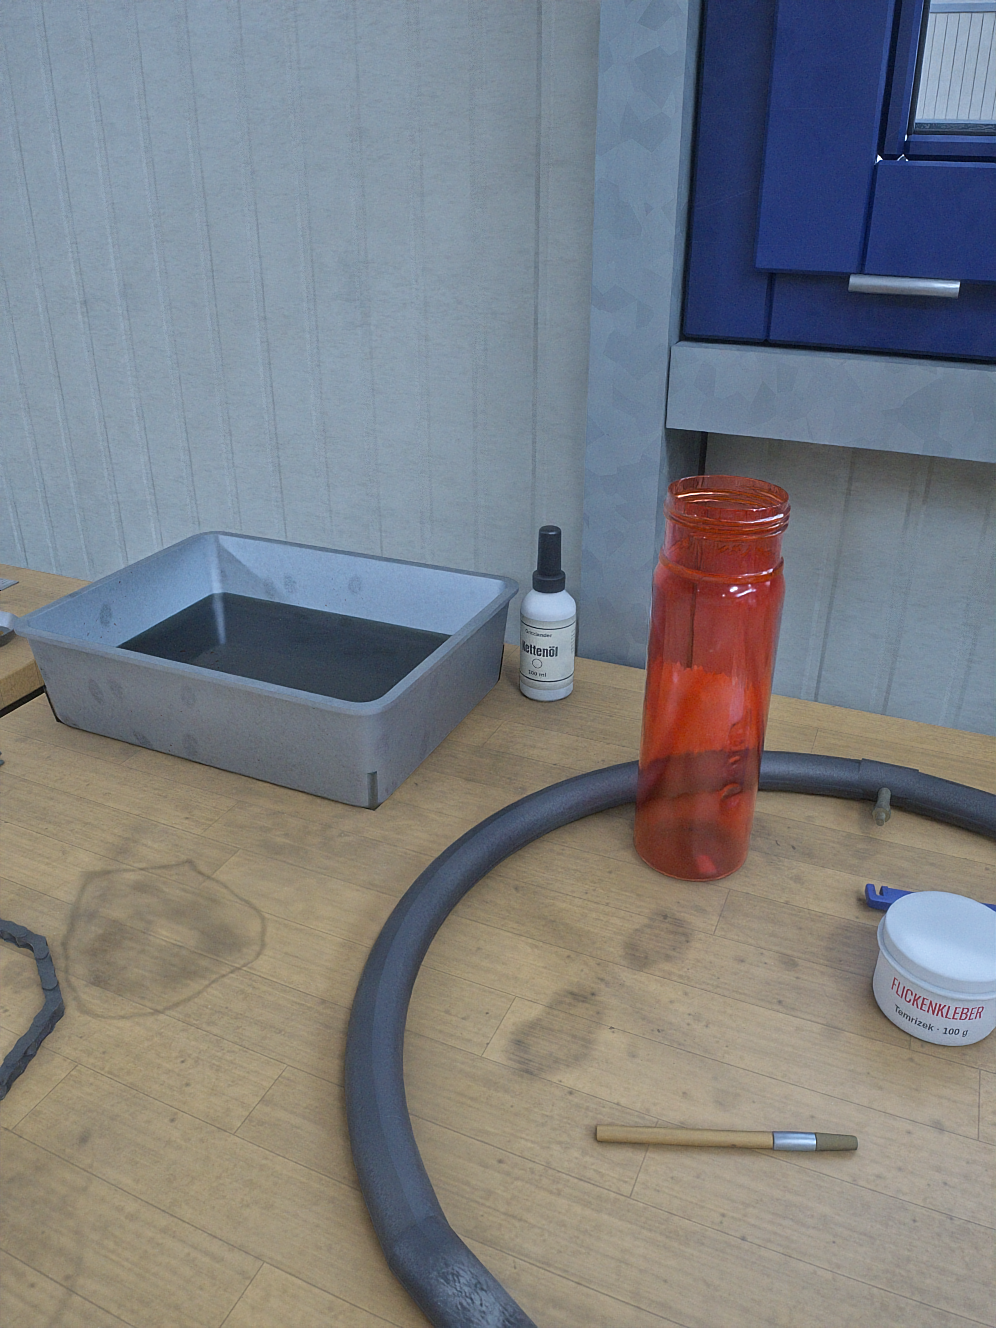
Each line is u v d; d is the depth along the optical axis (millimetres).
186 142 954
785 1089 437
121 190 1008
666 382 725
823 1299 351
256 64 891
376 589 814
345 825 620
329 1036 467
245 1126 421
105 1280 357
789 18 599
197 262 1007
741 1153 408
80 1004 483
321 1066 451
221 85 914
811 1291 354
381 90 855
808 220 643
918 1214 380
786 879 571
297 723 616
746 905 551
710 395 715
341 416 1012
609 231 692
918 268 628
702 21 647
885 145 618
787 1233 375
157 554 820
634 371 727
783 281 681
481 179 853
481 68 814
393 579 804
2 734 721
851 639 886
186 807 638
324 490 1061
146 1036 466
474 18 799
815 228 644
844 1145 404
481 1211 385
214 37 897
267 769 652
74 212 1044
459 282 900
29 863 584
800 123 621
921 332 658
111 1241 372
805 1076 444
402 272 919
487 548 1005
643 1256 368
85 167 1015
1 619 939
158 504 1168
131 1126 420
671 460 782
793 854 592
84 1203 386
